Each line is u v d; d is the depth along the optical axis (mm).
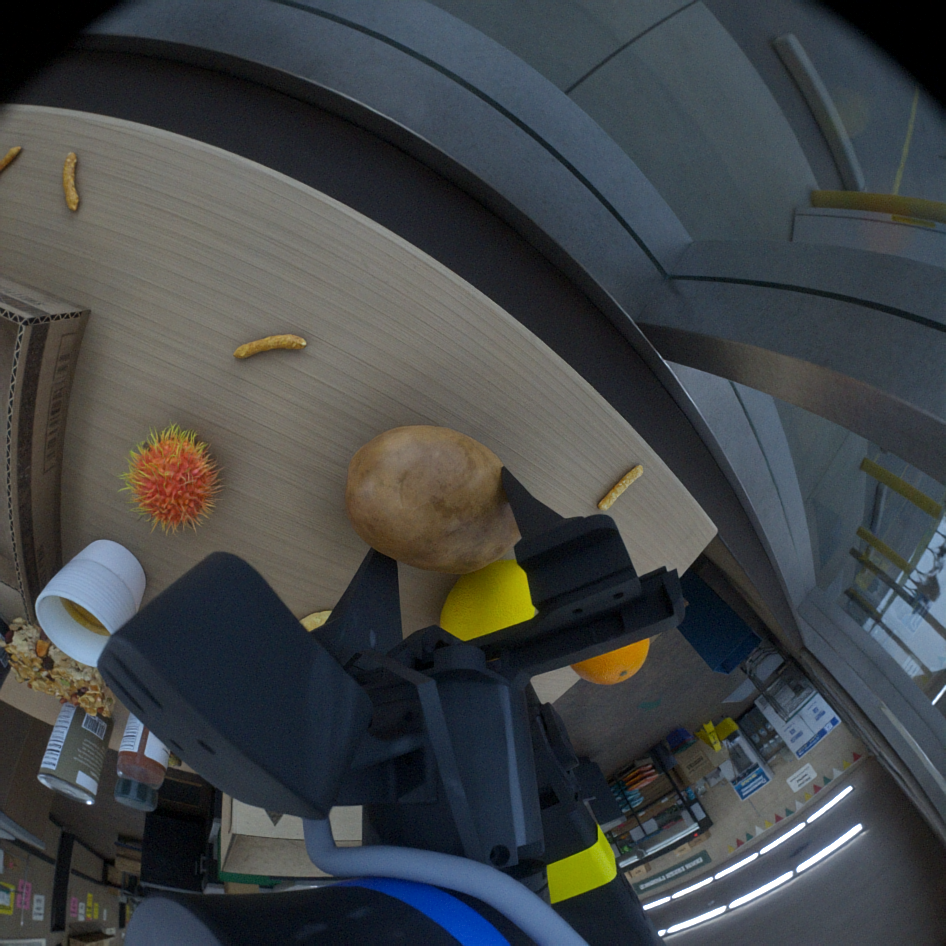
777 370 152
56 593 109
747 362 172
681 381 289
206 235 103
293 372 156
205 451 161
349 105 116
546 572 99
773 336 142
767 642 3772
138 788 163
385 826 75
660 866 6569
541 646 113
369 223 127
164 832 1914
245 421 161
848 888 1166
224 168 86
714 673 3452
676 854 6119
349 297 144
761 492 428
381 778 79
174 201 86
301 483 190
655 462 255
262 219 109
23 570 106
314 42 71
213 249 109
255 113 108
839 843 2051
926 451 80
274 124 119
